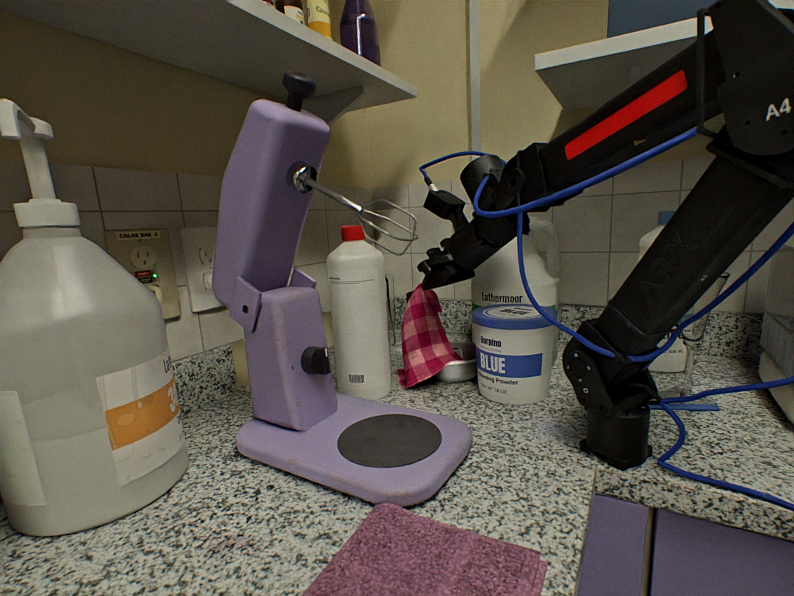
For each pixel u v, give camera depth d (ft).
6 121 0.977
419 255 3.282
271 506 1.318
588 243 2.685
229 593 1.005
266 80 2.178
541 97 2.664
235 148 1.450
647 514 1.391
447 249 1.988
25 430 1.140
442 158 2.044
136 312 1.284
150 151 1.859
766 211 1.015
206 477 1.490
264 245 1.567
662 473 1.385
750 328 2.340
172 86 1.927
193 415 2.005
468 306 3.135
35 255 1.181
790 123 0.859
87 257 1.255
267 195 1.454
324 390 1.725
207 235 2.082
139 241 1.793
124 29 1.566
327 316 3.017
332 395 1.765
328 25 2.119
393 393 2.161
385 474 1.319
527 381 1.916
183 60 1.869
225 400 2.168
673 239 1.146
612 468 1.427
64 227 1.253
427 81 2.994
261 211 1.475
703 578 1.406
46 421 1.146
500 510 1.251
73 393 1.161
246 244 1.524
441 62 2.919
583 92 2.222
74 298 1.169
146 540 1.194
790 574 1.284
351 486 1.301
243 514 1.286
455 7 2.798
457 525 1.198
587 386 1.417
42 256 1.185
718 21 0.943
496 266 2.295
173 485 1.425
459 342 2.510
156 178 1.860
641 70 1.917
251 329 1.581
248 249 1.531
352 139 3.147
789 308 1.901
